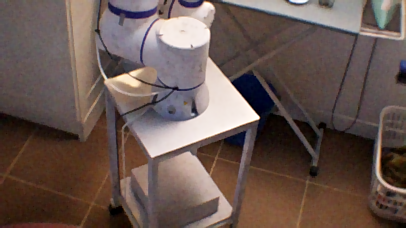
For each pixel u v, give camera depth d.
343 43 2.667
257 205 2.641
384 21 2.173
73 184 2.647
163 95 1.881
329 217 2.617
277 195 2.689
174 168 2.347
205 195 2.262
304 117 2.865
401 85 2.724
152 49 1.786
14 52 2.532
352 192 2.728
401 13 2.298
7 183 2.617
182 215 2.221
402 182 2.593
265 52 2.834
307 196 2.695
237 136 2.832
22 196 2.573
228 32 2.499
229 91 2.022
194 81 1.833
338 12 2.242
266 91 2.875
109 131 2.164
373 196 2.600
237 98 2.000
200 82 1.859
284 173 2.786
